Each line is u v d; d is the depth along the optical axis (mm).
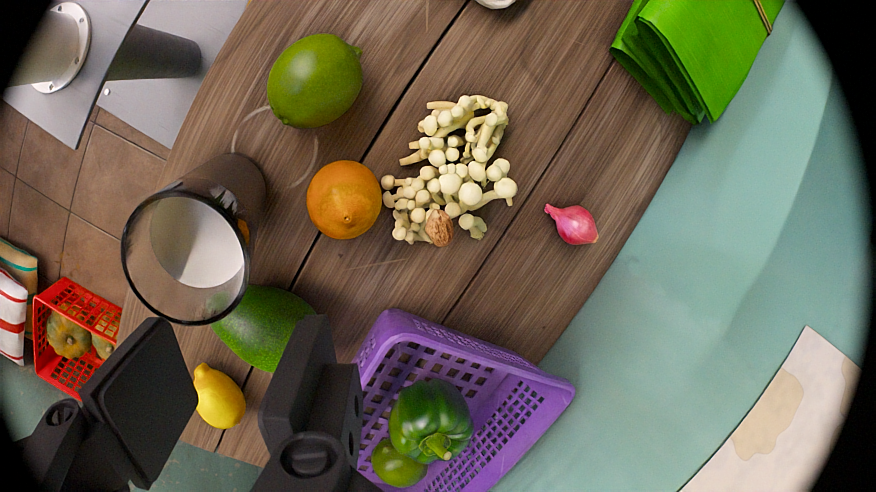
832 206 209
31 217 837
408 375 419
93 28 306
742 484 199
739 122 331
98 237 955
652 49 265
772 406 209
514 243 386
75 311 875
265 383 379
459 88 312
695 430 268
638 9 278
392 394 420
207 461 1167
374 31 276
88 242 948
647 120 368
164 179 277
